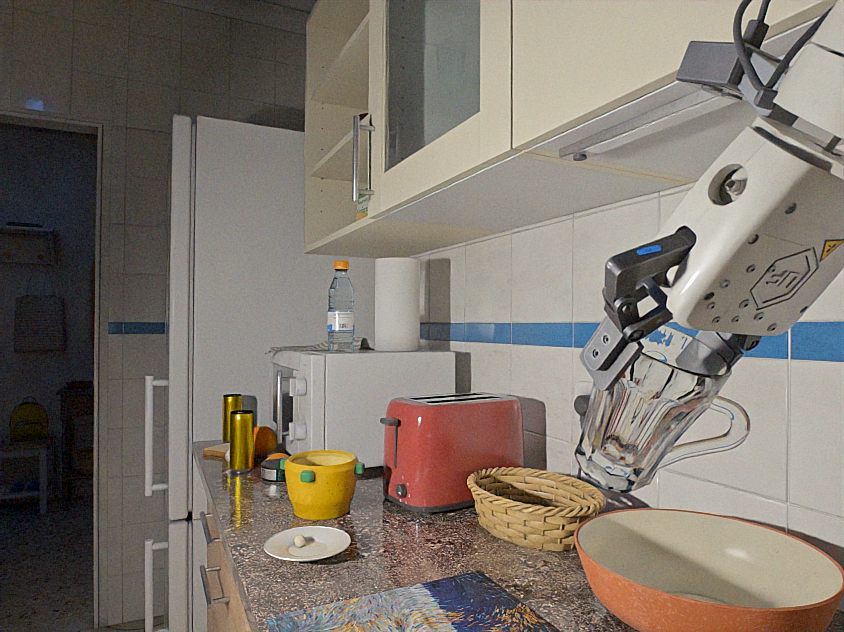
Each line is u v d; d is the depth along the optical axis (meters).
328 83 1.545
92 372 3.913
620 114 0.558
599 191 0.879
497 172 0.775
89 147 3.911
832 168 0.242
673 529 0.722
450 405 0.981
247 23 2.475
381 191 1.054
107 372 2.222
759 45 0.317
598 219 1.002
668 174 0.776
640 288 0.316
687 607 0.489
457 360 1.457
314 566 0.749
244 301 1.629
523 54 0.653
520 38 0.659
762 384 0.727
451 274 1.490
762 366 0.728
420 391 1.286
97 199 2.204
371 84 1.108
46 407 3.786
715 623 0.483
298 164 1.704
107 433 2.221
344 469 0.929
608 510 0.972
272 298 1.666
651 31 0.484
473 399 1.085
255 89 2.490
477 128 0.745
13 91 2.080
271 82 2.523
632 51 0.504
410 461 0.965
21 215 3.726
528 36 0.645
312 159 1.664
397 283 1.315
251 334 1.638
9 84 2.075
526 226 1.194
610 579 0.545
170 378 1.541
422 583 0.699
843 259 0.291
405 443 0.978
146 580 1.538
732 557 0.681
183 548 1.549
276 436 1.386
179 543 1.545
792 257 0.274
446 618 0.615
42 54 2.123
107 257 2.225
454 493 0.970
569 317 1.069
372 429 1.232
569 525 0.796
